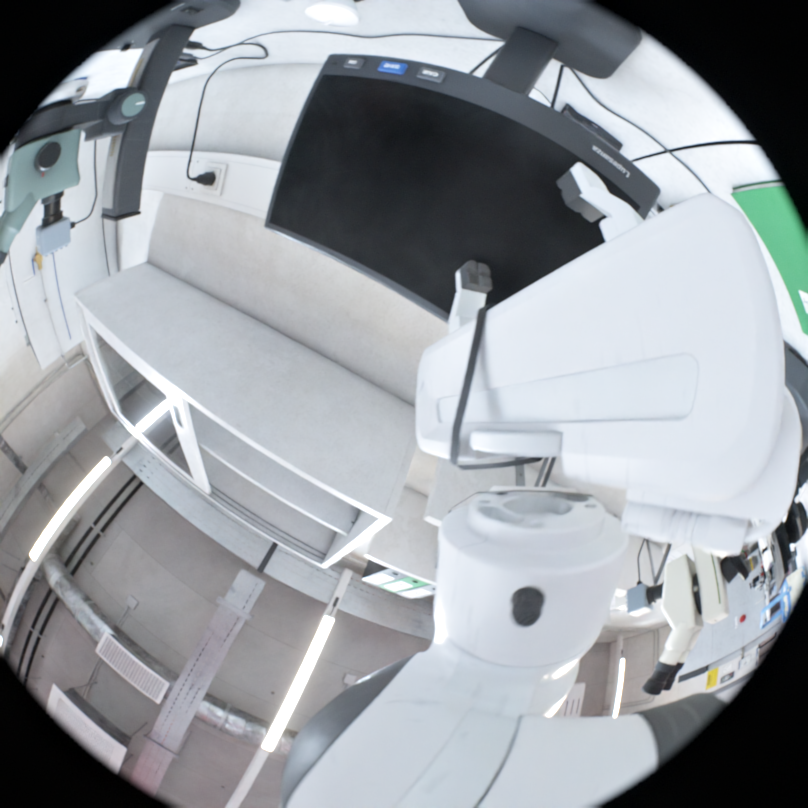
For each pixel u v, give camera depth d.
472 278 0.148
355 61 0.098
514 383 0.101
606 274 0.056
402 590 0.929
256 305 0.691
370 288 0.574
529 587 0.065
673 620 0.154
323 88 0.123
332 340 0.689
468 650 0.075
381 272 0.213
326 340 0.694
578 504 0.096
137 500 1.880
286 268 0.598
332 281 0.588
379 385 0.730
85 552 1.194
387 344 0.648
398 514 0.866
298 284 0.617
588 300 0.064
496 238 0.163
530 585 0.066
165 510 1.983
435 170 0.150
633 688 1.289
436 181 0.155
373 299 0.588
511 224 0.153
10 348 0.665
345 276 0.572
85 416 1.828
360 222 0.194
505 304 0.105
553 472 0.718
